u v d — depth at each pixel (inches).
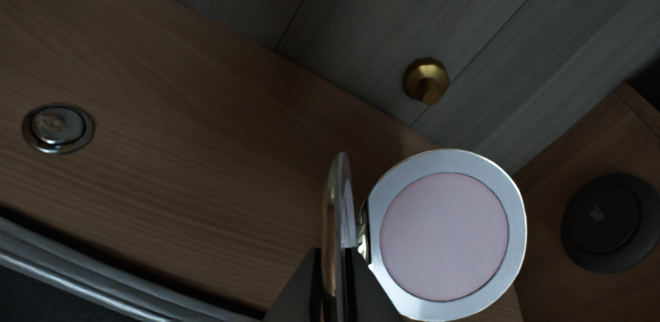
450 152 5.84
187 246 6.04
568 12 10.29
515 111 13.12
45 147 5.50
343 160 4.22
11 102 5.69
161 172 6.71
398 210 5.92
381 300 2.99
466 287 5.88
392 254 5.93
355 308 3.04
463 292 5.88
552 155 13.71
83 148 6.04
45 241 4.54
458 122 13.72
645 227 8.75
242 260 6.47
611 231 9.55
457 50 11.70
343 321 3.08
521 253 5.80
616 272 9.30
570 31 10.71
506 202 5.80
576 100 12.48
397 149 12.24
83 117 6.31
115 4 9.20
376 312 2.80
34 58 6.56
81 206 5.37
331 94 12.27
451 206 5.88
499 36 11.18
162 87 8.18
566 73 11.78
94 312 5.10
